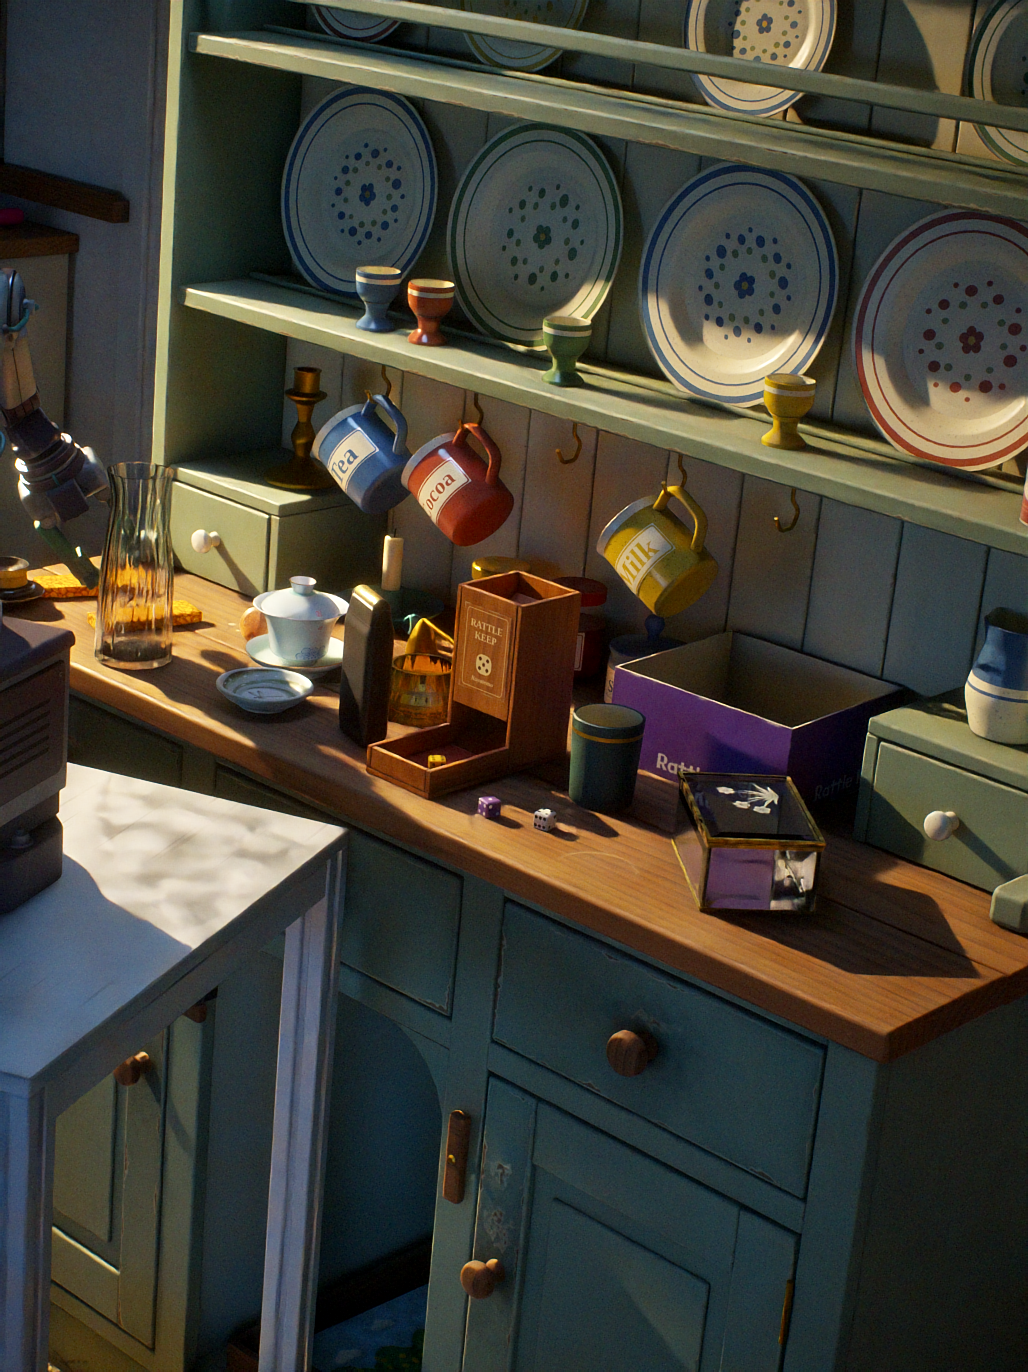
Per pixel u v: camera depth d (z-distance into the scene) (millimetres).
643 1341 2293
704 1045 2172
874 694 2530
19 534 4915
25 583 2806
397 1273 2965
